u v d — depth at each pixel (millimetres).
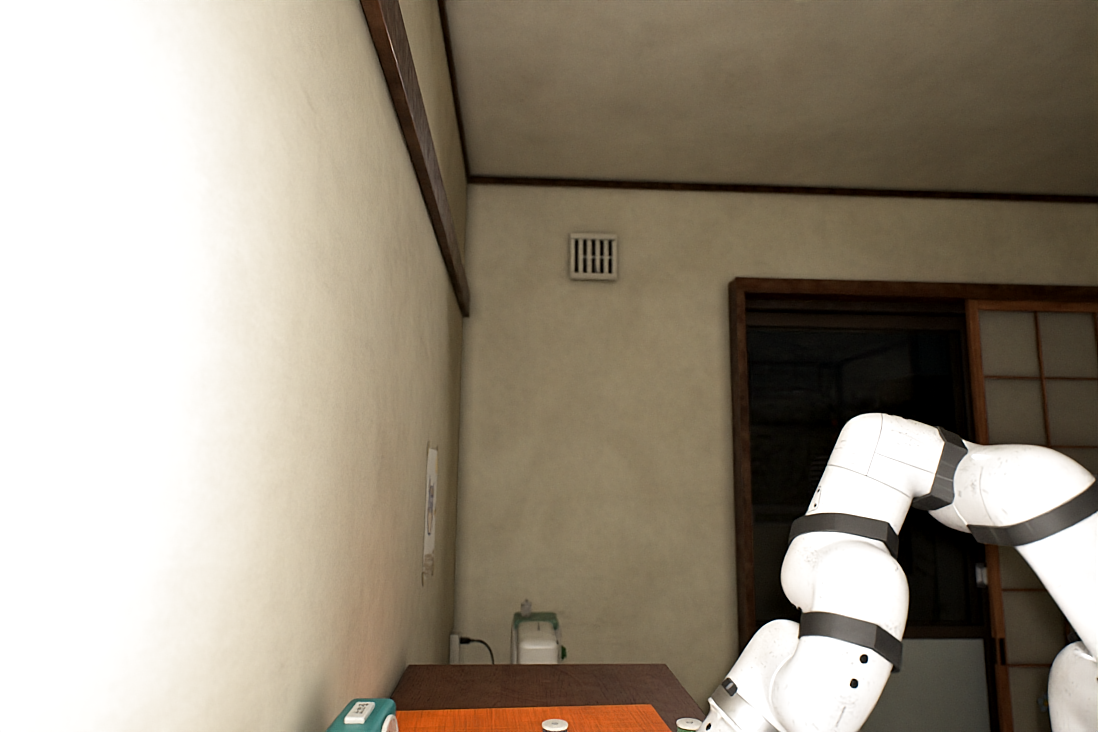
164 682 364
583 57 1722
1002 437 2336
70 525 284
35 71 259
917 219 2500
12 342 247
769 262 2445
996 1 1503
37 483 264
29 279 258
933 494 607
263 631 509
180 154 371
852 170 2348
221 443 429
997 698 2207
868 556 586
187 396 384
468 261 2387
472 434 2298
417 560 1333
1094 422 2362
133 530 332
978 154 2220
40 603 267
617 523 2279
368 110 828
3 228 244
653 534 2280
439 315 1633
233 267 443
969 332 2377
